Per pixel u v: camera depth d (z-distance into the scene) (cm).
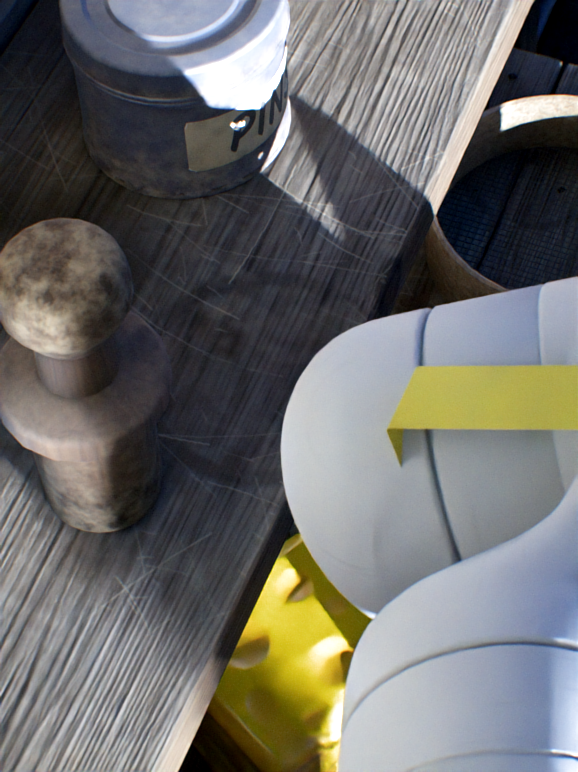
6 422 61.3
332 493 43.5
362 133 75.9
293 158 75.3
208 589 64.9
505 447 42.3
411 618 38.0
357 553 43.7
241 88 70.4
